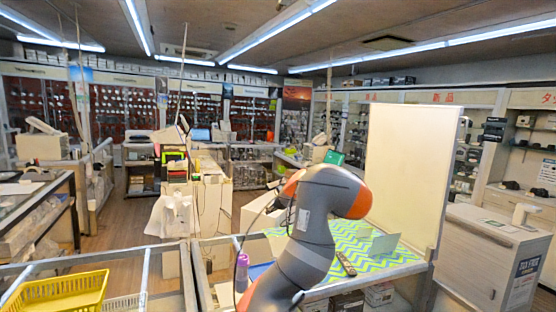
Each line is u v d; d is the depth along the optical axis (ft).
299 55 13.732
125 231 10.578
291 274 2.191
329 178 2.305
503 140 10.424
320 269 2.184
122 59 19.204
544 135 9.882
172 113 21.250
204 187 7.836
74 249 8.636
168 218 7.341
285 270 2.222
